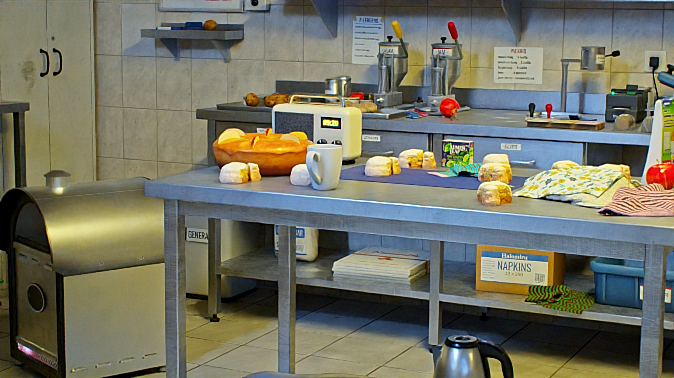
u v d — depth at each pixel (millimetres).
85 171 6051
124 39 6006
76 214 4217
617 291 4529
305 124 3404
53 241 4125
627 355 4767
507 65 5164
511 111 5100
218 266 5165
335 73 5525
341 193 2871
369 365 4603
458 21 5237
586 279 4989
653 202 2702
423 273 5030
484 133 4511
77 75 5940
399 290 4793
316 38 5545
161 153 5998
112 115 6098
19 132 5340
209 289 5183
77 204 4250
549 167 4442
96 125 6149
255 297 5641
